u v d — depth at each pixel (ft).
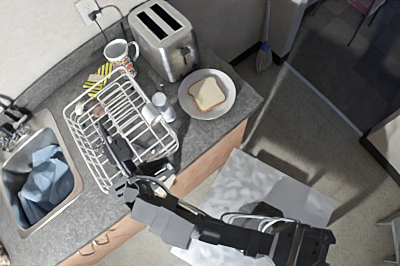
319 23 7.260
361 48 6.797
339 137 5.469
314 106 5.875
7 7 1.613
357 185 4.887
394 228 3.615
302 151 5.345
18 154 2.392
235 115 2.571
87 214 2.065
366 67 6.450
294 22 5.009
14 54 2.005
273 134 5.558
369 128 5.545
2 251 1.635
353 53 6.692
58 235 1.927
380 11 7.746
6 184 2.191
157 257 4.285
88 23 2.526
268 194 2.661
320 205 2.565
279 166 5.201
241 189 2.698
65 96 2.712
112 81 2.797
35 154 2.614
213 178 5.109
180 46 2.324
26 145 2.432
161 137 2.465
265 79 6.259
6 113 2.285
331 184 4.947
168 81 2.717
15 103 2.329
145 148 2.386
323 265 1.109
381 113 5.733
